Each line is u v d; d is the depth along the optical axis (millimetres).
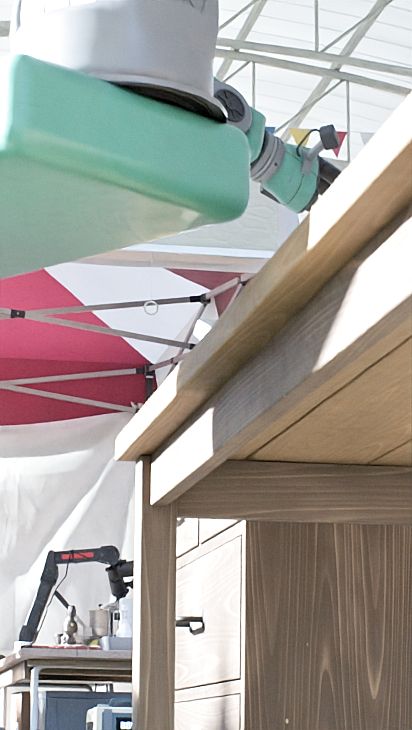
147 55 1435
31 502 8982
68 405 9124
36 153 1353
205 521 2564
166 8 1451
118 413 9106
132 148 1415
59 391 9118
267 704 2272
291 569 2311
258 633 2287
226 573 2401
